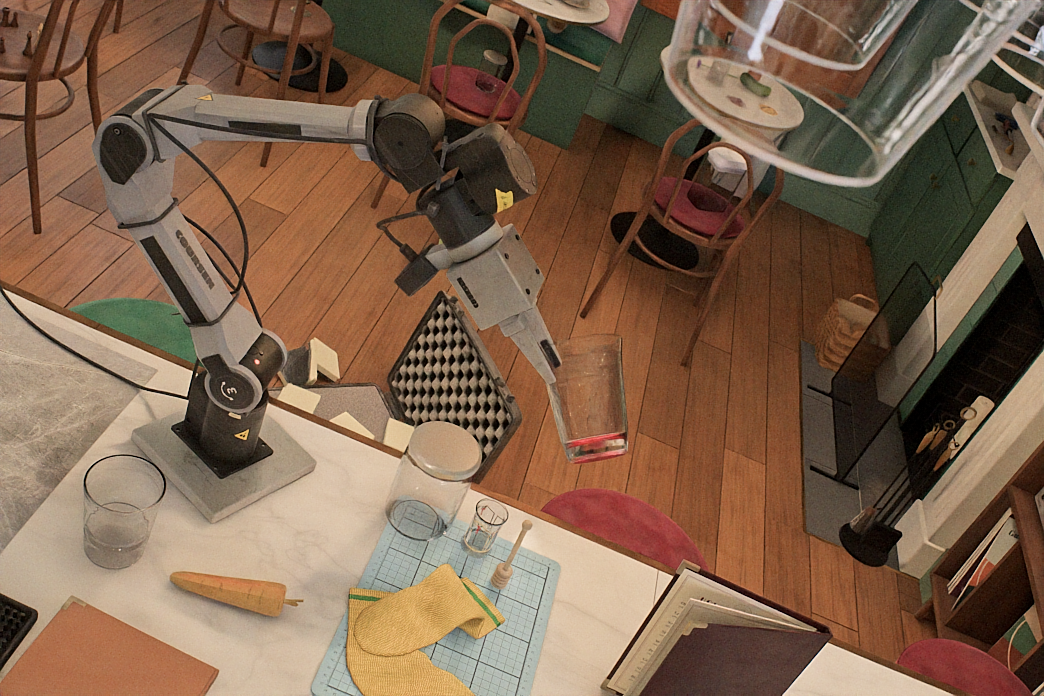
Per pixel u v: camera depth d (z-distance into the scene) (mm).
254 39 4479
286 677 1057
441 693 1090
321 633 1111
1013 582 2743
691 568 1063
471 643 1167
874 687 1340
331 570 1178
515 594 1243
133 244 3157
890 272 4518
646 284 4072
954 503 3125
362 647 1105
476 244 999
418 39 4604
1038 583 2515
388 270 3523
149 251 1080
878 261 4748
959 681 1836
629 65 4997
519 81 4614
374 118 960
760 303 4284
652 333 3812
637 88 5048
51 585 1039
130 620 1043
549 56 4529
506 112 3677
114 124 988
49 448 1166
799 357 4058
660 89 5029
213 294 1117
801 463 3518
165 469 1193
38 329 1293
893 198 4904
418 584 1196
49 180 3245
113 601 1052
